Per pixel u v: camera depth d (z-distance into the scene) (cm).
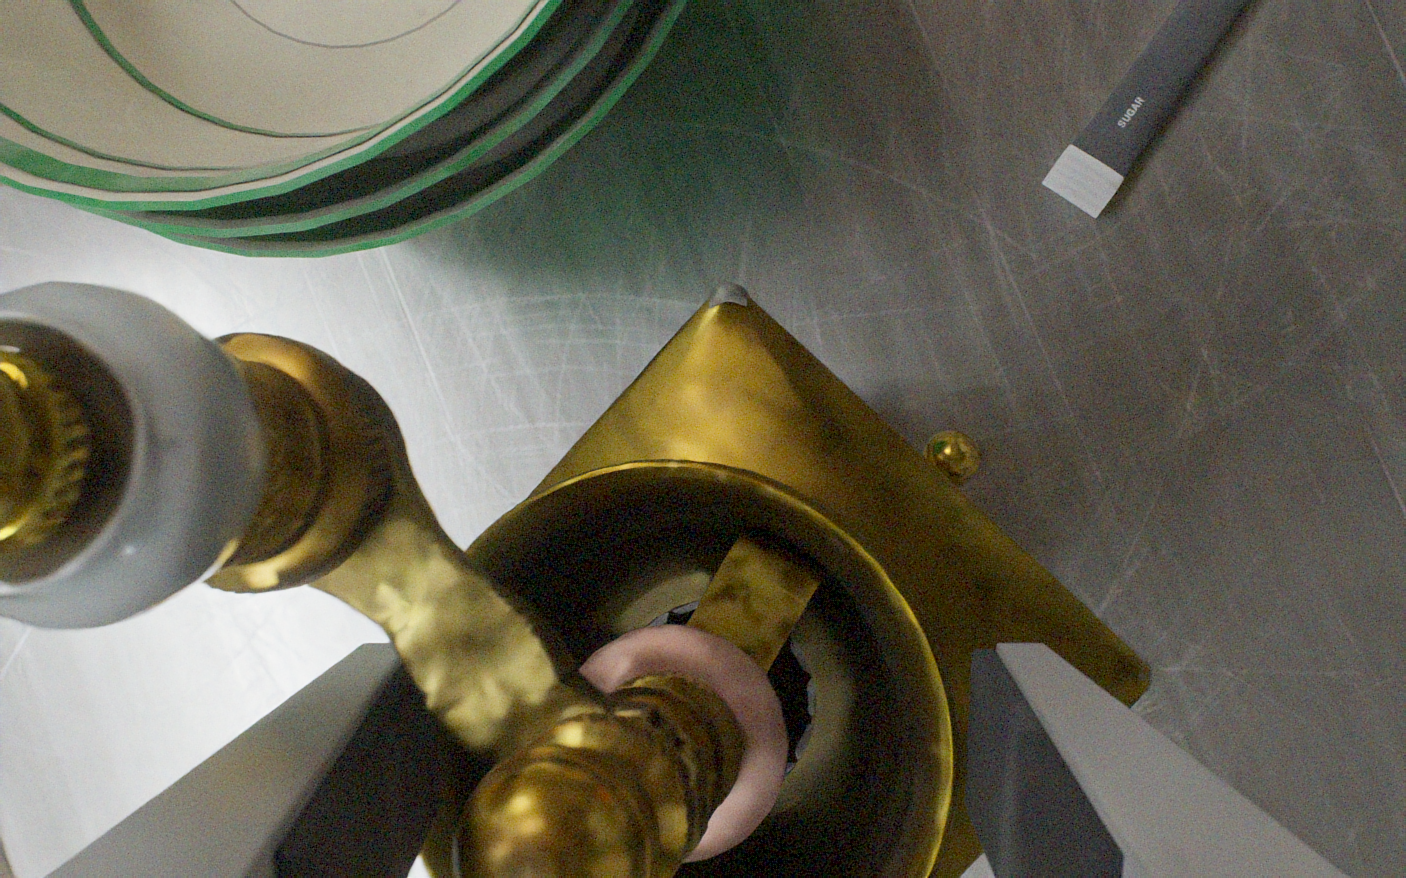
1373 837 22.2
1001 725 8.9
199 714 26.3
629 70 18.6
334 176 20.6
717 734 9.6
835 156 24.0
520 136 23.5
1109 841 6.9
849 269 24.0
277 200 18.8
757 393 14.1
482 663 8.7
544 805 7.0
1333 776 22.3
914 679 10.2
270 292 26.1
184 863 6.5
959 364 23.6
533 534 10.8
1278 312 22.6
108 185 16.6
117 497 6.4
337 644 25.8
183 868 6.5
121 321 6.6
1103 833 7.0
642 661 10.6
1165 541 22.9
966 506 13.9
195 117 20.4
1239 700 22.6
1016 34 23.5
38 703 27.0
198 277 26.4
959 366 23.6
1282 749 22.5
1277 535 22.5
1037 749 8.1
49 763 26.9
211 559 6.9
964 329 23.6
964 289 23.6
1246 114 22.7
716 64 24.5
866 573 10.2
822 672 12.6
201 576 6.9
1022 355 23.4
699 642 10.6
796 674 13.4
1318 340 22.5
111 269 26.8
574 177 25.0
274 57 21.4
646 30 18.9
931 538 13.7
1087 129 22.7
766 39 24.3
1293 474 22.5
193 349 6.7
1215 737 22.7
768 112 24.3
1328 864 6.5
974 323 23.5
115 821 26.6
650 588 12.9
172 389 6.5
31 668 27.0
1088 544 23.1
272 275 26.1
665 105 24.7
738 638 10.6
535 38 17.6
